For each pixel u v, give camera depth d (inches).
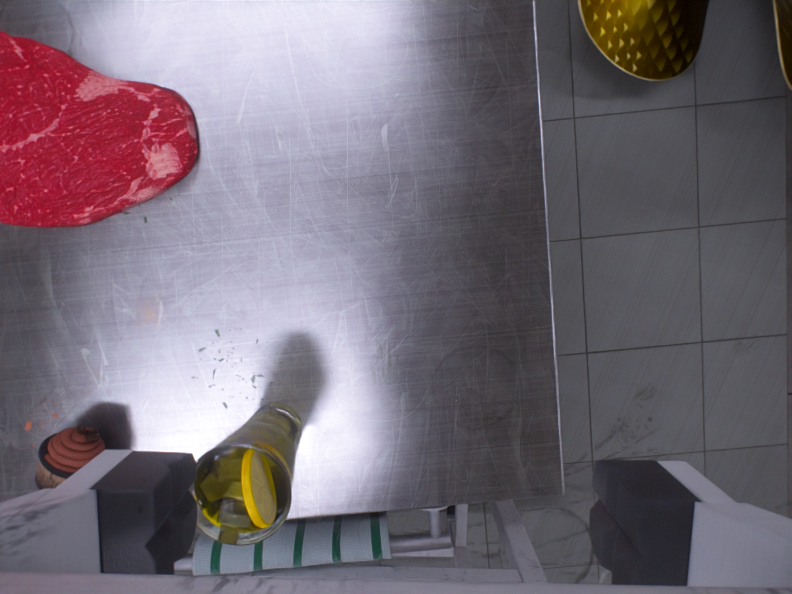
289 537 24.03
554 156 54.80
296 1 20.42
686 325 56.90
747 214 55.38
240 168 21.23
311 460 22.74
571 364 57.54
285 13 20.48
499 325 21.93
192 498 3.88
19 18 20.58
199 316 21.99
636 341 57.16
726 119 54.20
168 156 20.53
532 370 22.16
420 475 22.78
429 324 21.95
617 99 54.07
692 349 57.22
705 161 54.74
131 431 22.64
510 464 22.68
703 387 57.78
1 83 20.20
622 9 47.46
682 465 3.62
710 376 57.58
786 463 58.73
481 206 21.33
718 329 56.93
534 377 22.20
